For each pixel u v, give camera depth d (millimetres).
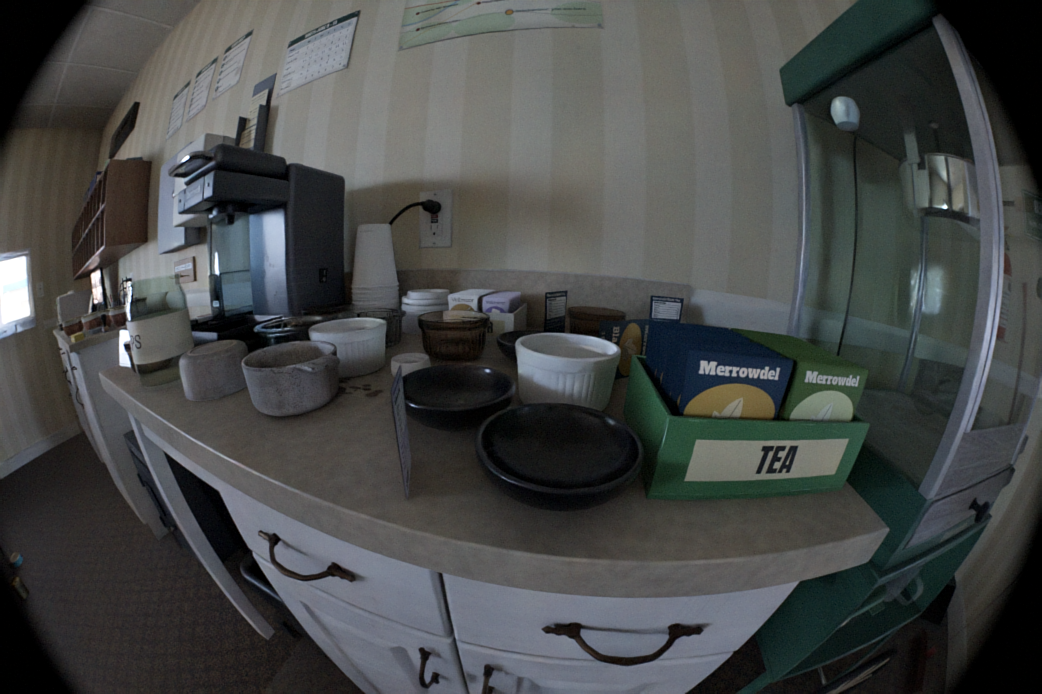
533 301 569
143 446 310
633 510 146
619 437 177
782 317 483
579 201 522
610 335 307
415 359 347
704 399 143
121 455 604
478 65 469
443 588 200
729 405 140
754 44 333
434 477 171
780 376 132
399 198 577
